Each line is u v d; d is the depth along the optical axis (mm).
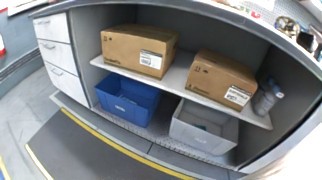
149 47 511
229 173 744
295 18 433
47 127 800
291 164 86
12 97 906
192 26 834
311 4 223
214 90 508
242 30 691
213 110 854
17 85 1075
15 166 441
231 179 706
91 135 856
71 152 715
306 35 174
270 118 502
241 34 711
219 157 703
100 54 755
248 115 502
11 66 895
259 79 747
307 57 154
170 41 521
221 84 477
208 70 472
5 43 691
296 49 166
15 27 749
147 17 915
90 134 861
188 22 826
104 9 601
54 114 914
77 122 913
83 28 536
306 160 62
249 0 564
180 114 945
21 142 609
